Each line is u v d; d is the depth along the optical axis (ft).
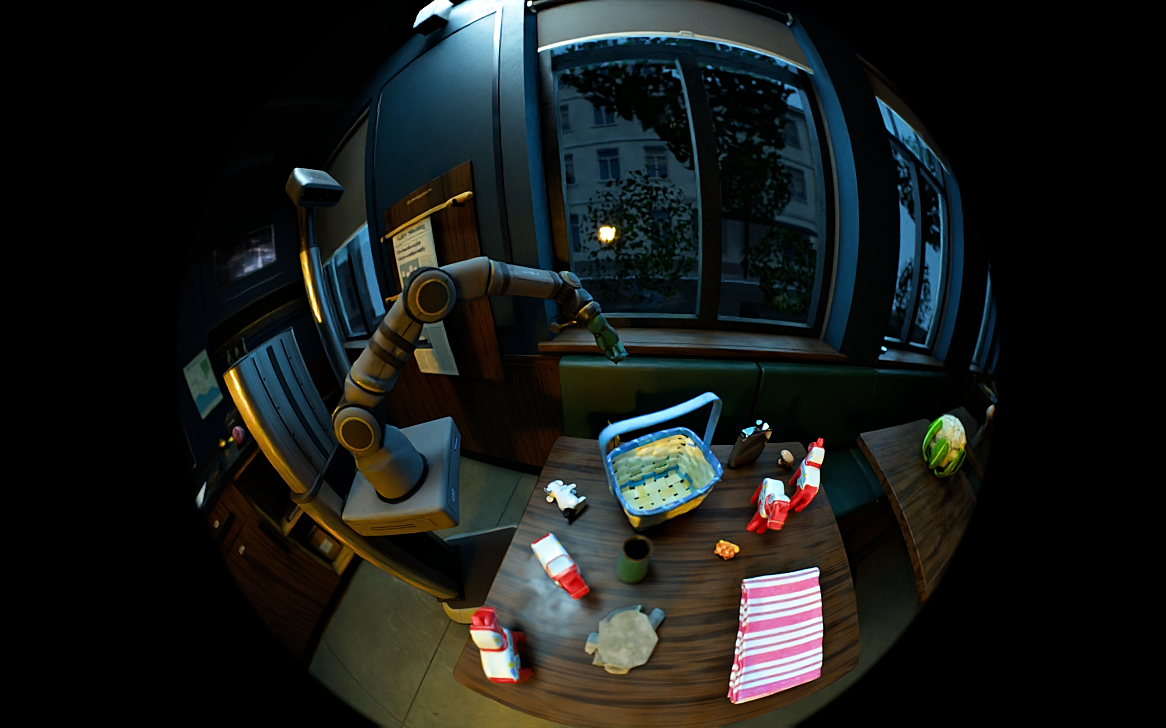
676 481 1.448
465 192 1.964
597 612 0.762
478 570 2.023
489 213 2.200
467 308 2.807
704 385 2.279
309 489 0.606
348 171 2.120
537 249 2.322
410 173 2.000
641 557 1.001
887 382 1.486
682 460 1.451
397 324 0.923
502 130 1.664
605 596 0.842
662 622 0.662
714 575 0.830
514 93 1.386
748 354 2.235
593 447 1.852
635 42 1.010
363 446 0.849
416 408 4.430
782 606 0.481
